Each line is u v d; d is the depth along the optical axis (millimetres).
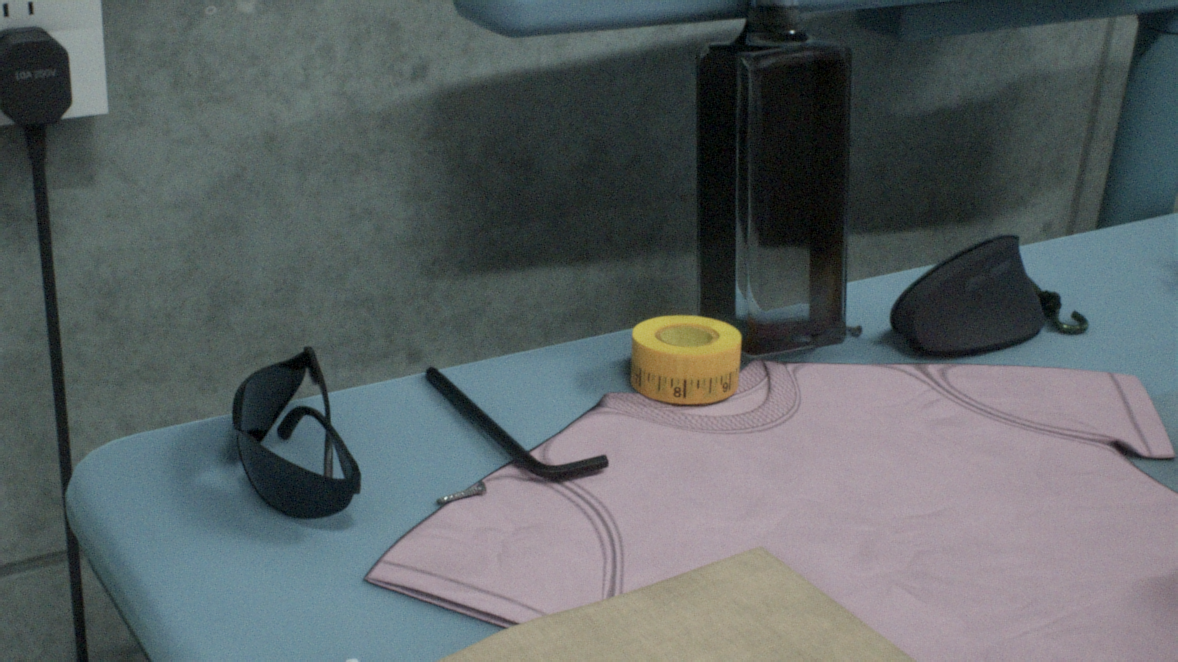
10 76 833
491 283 1120
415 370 1114
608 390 949
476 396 933
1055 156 1382
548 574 764
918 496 850
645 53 1112
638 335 944
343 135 1014
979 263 998
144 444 861
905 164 1289
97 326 977
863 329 1049
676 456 873
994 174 1350
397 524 804
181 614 726
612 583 762
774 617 738
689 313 1229
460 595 741
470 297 1115
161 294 991
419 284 1088
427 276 1089
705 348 928
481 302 1121
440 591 742
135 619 744
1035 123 1352
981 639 736
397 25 1003
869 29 1099
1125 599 772
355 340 1079
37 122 850
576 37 1077
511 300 1135
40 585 1026
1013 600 766
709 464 868
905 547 803
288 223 1018
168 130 951
